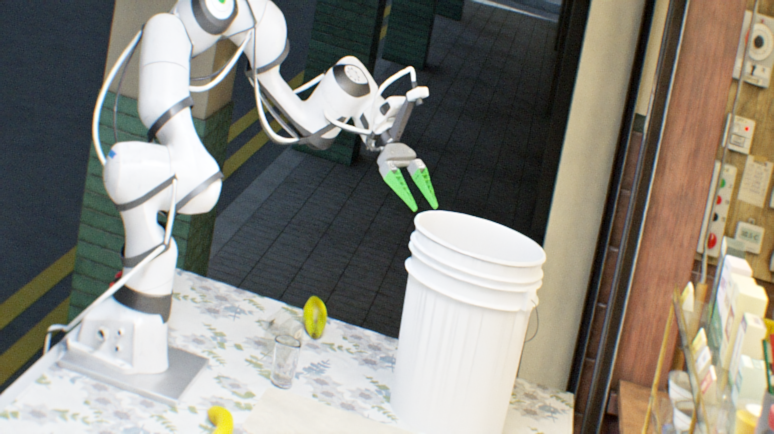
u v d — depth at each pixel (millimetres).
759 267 4532
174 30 3081
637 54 4497
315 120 3373
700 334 2515
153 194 2968
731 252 2730
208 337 3371
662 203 3501
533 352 4668
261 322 3562
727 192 4456
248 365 3279
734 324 2454
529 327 4658
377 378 3423
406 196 3327
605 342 3519
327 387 3287
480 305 3113
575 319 4638
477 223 3392
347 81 3345
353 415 3164
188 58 3125
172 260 3035
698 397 2263
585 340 4639
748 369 2277
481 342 3144
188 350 3262
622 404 3395
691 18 3433
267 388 3173
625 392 3481
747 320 2376
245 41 3215
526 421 3417
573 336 4647
